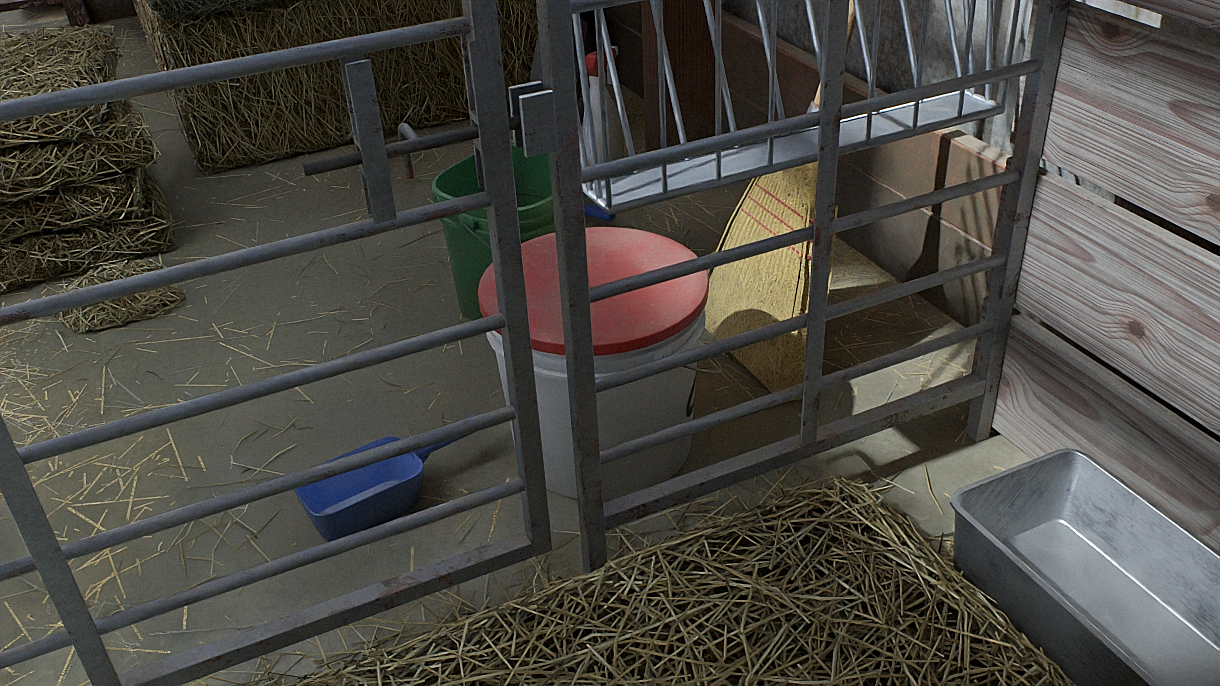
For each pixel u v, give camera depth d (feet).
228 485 5.228
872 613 3.975
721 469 4.593
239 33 7.777
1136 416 4.366
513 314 3.712
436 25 3.134
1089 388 4.559
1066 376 4.664
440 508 4.040
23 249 6.786
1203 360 3.997
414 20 8.244
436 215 3.421
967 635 3.880
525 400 3.918
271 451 5.427
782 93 7.071
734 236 5.810
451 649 4.155
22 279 6.866
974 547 4.354
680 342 4.675
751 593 4.063
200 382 5.953
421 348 3.640
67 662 4.368
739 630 3.929
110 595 4.666
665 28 7.392
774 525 4.448
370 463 3.785
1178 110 3.804
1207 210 3.808
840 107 3.877
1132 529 4.414
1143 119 3.947
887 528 4.345
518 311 3.715
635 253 5.051
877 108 3.974
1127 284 4.223
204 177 8.170
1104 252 4.284
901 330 6.052
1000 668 3.738
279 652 4.353
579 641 3.951
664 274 3.933
